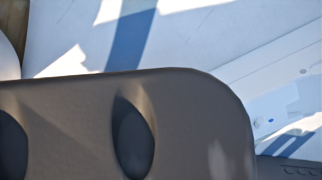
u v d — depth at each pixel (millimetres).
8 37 138
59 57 146
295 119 169
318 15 164
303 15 162
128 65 158
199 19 151
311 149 259
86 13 135
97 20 138
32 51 141
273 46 166
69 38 140
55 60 146
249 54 169
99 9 135
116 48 149
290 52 159
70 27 137
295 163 257
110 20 139
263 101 153
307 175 253
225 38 161
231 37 162
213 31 157
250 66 164
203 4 145
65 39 140
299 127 231
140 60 158
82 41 142
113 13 138
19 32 137
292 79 149
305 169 258
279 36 169
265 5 152
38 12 130
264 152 246
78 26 137
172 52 160
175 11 145
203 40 160
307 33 162
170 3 142
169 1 141
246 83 158
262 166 235
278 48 164
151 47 155
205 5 146
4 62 123
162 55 160
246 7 150
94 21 138
